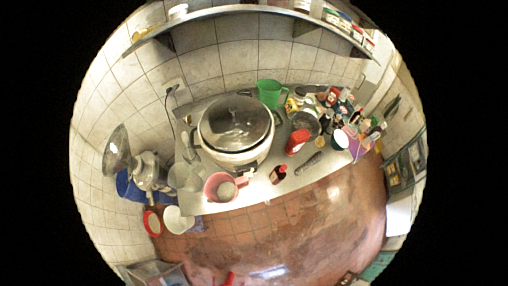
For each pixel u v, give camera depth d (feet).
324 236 3.175
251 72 1.917
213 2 0.515
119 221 1.687
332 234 3.147
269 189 1.659
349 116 2.261
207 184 1.257
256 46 1.428
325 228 3.329
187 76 1.590
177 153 1.925
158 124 2.236
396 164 2.712
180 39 0.934
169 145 3.059
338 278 1.723
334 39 1.134
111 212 1.469
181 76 1.475
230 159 1.257
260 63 1.766
